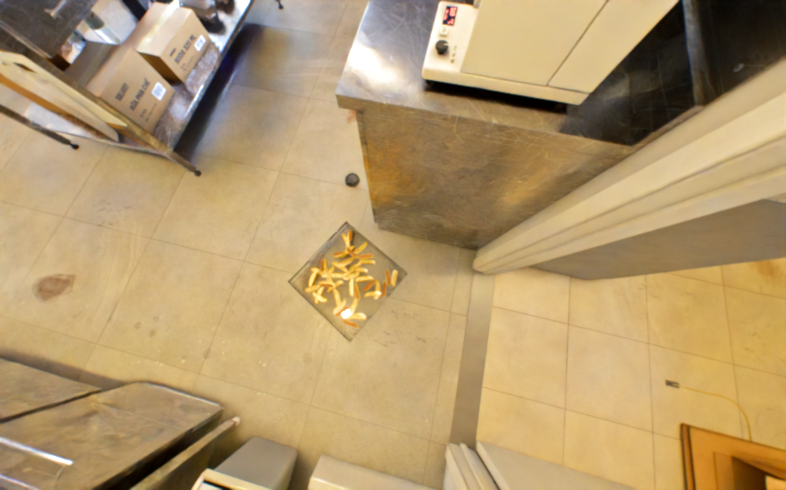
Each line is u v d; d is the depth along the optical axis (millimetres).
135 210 1435
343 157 1507
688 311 1230
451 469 977
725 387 1137
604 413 1117
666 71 430
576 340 1203
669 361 1170
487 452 1002
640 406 1122
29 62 751
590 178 573
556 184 624
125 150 1550
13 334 1258
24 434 718
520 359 1184
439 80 495
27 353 1232
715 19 380
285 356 1206
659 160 412
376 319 1246
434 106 498
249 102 1635
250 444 1046
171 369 1200
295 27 1817
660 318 1223
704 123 368
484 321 1234
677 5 438
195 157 1526
